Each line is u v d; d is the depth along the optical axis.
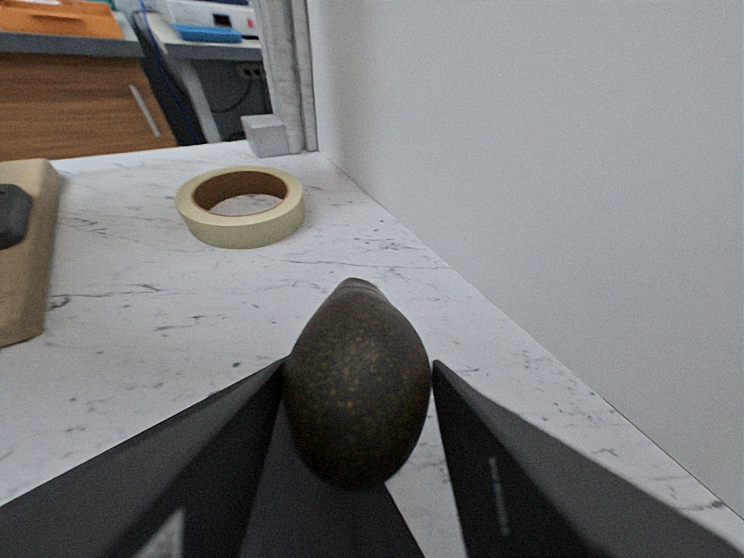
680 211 0.100
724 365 0.107
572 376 0.162
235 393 0.072
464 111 0.156
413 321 0.176
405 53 0.175
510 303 0.183
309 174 0.299
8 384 0.125
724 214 0.092
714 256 0.098
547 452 0.053
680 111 0.091
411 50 0.170
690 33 0.084
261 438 0.080
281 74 0.267
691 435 0.126
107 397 0.126
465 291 0.201
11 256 0.156
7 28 0.529
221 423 0.060
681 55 0.087
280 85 0.273
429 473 0.120
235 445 0.065
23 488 0.102
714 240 0.096
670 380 0.124
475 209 0.176
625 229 0.116
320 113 0.301
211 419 0.060
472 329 0.177
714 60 0.082
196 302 0.167
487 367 0.159
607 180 0.114
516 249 0.163
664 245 0.107
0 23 0.522
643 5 0.089
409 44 0.170
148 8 0.974
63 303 0.156
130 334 0.148
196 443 0.052
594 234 0.126
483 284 0.196
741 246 0.092
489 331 0.178
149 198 0.234
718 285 0.100
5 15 0.520
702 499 0.126
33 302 0.145
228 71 1.253
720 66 0.082
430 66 0.163
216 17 0.754
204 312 0.163
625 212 0.113
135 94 0.675
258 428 0.077
